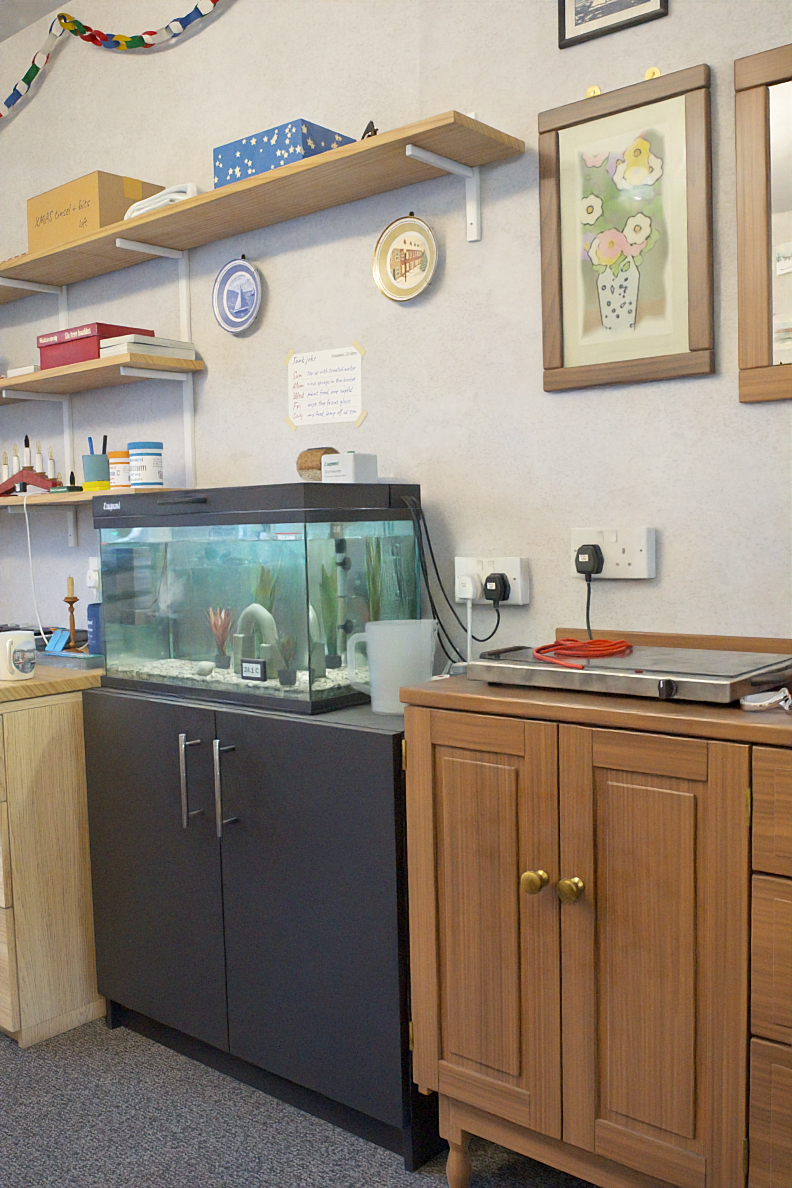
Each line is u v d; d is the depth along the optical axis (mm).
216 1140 1830
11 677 2195
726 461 1707
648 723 1331
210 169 2439
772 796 1238
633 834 1360
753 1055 1273
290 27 2249
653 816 1341
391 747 1661
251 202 2140
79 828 2262
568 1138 1453
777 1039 1253
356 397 2199
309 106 2229
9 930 2145
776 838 1235
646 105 1735
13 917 2156
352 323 2194
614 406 1827
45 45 2737
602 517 1857
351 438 2218
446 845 1558
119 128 2643
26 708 2162
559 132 1844
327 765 1753
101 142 2694
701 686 1347
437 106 2019
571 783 1412
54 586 2964
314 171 1961
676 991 1336
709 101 1669
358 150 1865
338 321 2219
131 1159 1778
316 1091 1826
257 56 2317
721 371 1701
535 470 1938
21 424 3017
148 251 2428
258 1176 1724
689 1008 1326
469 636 1997
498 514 1996
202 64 2433
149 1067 2089
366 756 1696
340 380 2224
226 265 2388
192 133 2470
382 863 1690
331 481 2068
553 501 1918
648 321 1763
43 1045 2186
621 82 1774
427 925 1590
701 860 1308
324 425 2264
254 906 1895
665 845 1333
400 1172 1726
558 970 1446
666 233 1731
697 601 1755
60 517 2922
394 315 2122
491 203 1957
